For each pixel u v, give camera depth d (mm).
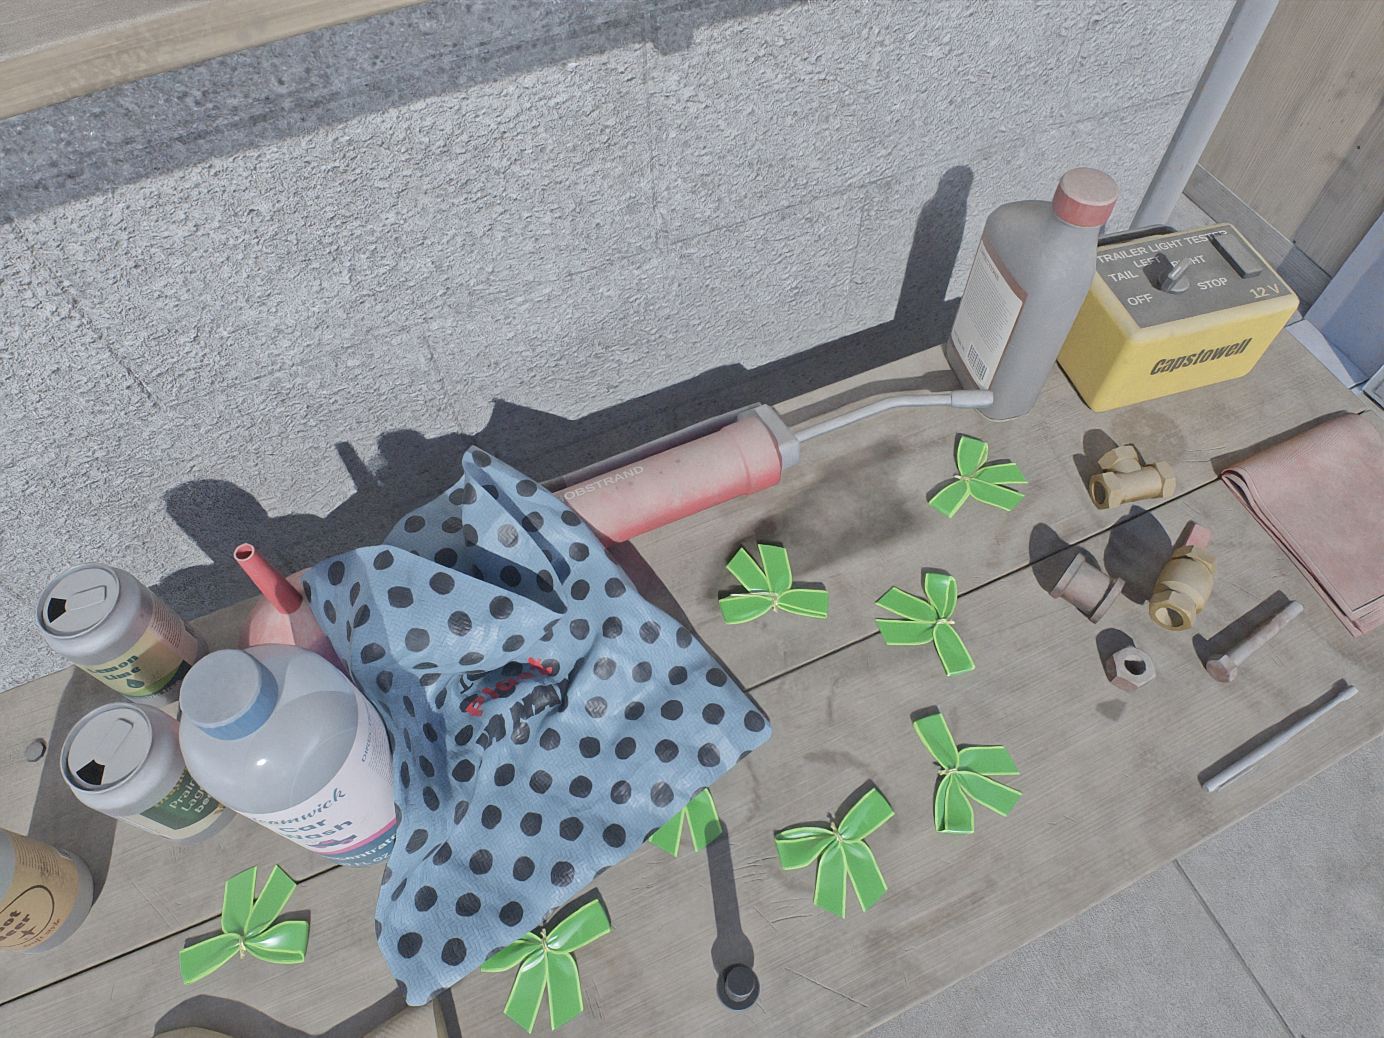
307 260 594
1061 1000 1257
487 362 743
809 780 598
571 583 635
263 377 657
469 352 726
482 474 638
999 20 677
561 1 527
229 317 602
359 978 534
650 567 689
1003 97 747
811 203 757
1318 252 1938
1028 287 637
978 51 694
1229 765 597
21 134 454
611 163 637
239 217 548
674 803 577
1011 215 646
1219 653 642
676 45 583
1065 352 773
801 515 710
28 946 513
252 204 545
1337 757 598
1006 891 557
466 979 534
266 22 275
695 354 851
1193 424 757
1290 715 615
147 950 542
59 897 518
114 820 587
